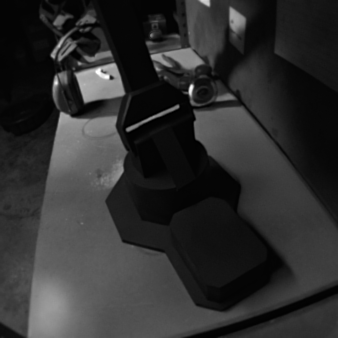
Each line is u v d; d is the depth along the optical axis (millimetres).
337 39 281
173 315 310
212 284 279
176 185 349
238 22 529
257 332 248
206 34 753
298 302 306
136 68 328
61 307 328
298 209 402
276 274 331
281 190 434
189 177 356
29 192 1710
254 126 572
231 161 499
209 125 592
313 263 334
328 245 349
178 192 358
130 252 382
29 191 1717
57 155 576
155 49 1014
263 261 291
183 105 378
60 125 670
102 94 771
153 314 313
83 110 692
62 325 309
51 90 2910
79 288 347
